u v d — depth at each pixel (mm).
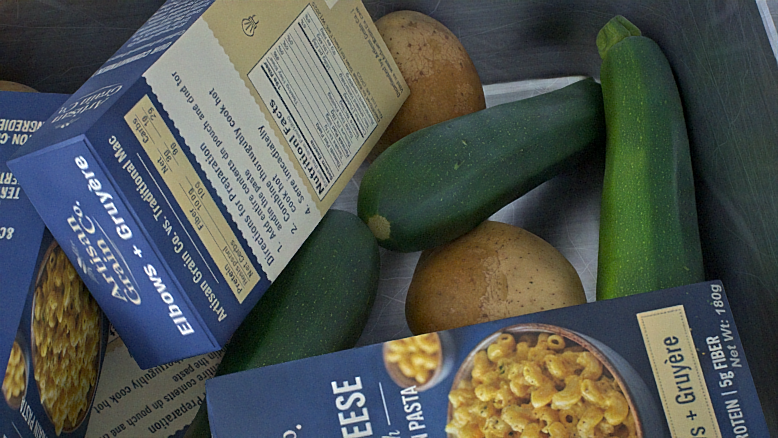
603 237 920
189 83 804
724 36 883
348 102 892
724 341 782
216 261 793
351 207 989
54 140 761
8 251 779
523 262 891
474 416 764
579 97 965
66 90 1003
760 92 836
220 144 810
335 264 844
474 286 882
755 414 770
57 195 770
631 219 910
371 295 858
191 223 786
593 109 965
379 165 876
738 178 878
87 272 788
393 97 926
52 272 792
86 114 771
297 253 848
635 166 926
